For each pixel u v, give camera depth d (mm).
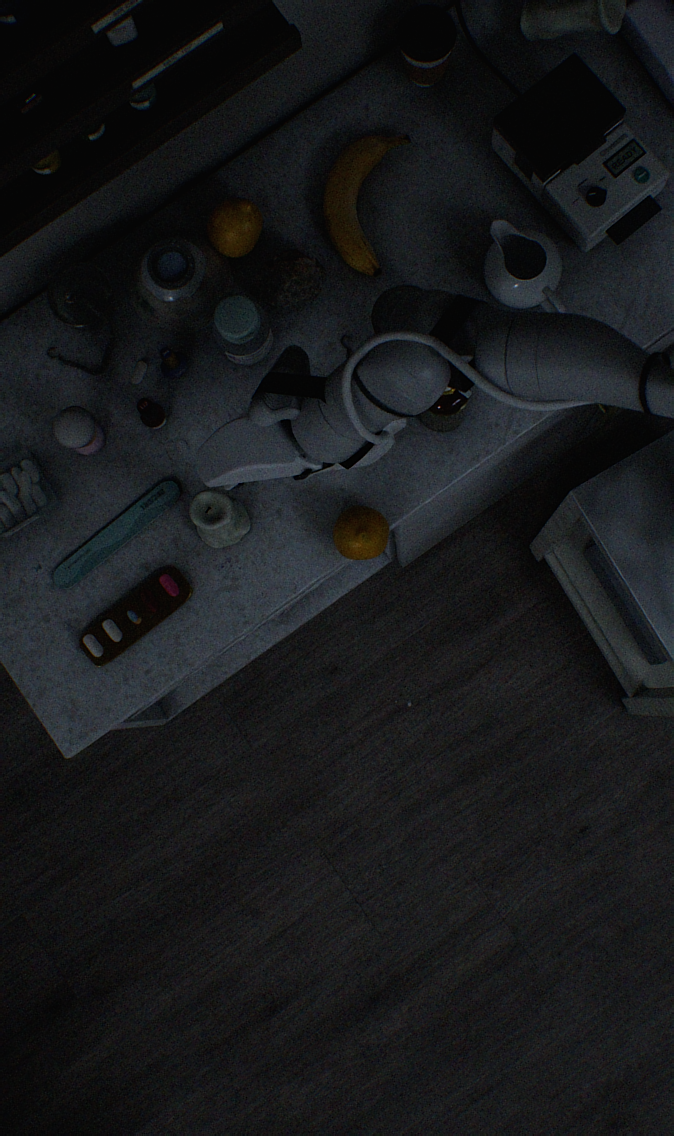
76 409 1563
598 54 1665
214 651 1602
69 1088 2329
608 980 2313
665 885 2327
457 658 2385
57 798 2386
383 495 1614
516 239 1611
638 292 1630
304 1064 2318
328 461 1338
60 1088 2330
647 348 1767
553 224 1643
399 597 2401
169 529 1620
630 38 1642
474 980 2322
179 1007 2337
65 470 1633
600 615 2235
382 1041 2317
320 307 1643
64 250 1618
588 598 2239
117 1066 2330
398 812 2359
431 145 1661
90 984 2347
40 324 1655
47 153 1182
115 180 1544
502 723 2369
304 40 1535
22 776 2392
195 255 1597
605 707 2365
